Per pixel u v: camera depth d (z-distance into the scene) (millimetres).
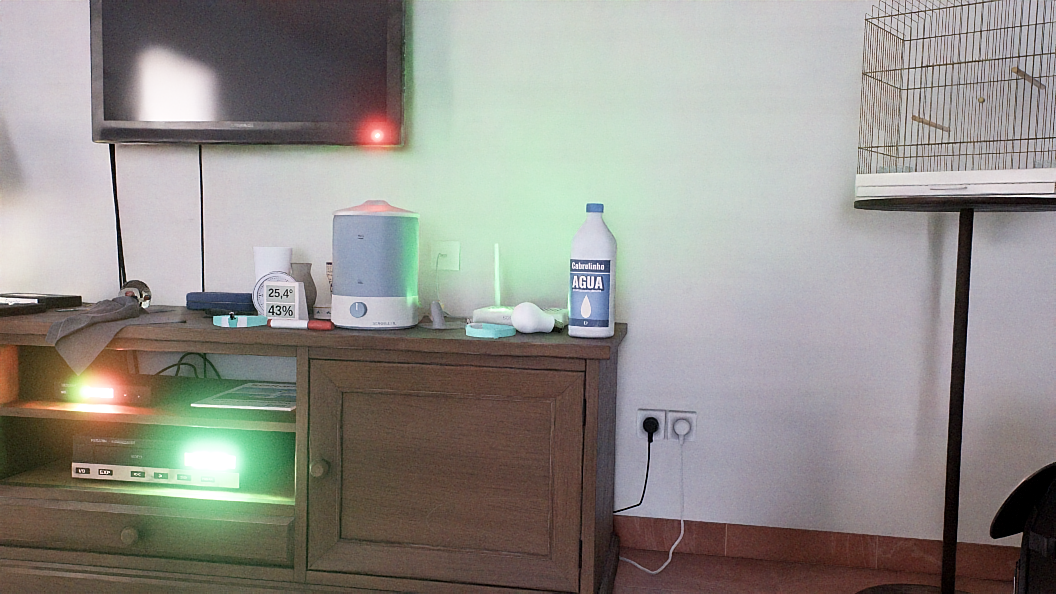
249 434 1891
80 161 2357
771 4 2043
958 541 2043
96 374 1982
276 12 2101
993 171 1602
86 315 1787
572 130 2136
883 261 2035
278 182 2269
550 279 2166
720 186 2085
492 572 1670
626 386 2149
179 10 2141
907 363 2039
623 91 2110
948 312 2018
